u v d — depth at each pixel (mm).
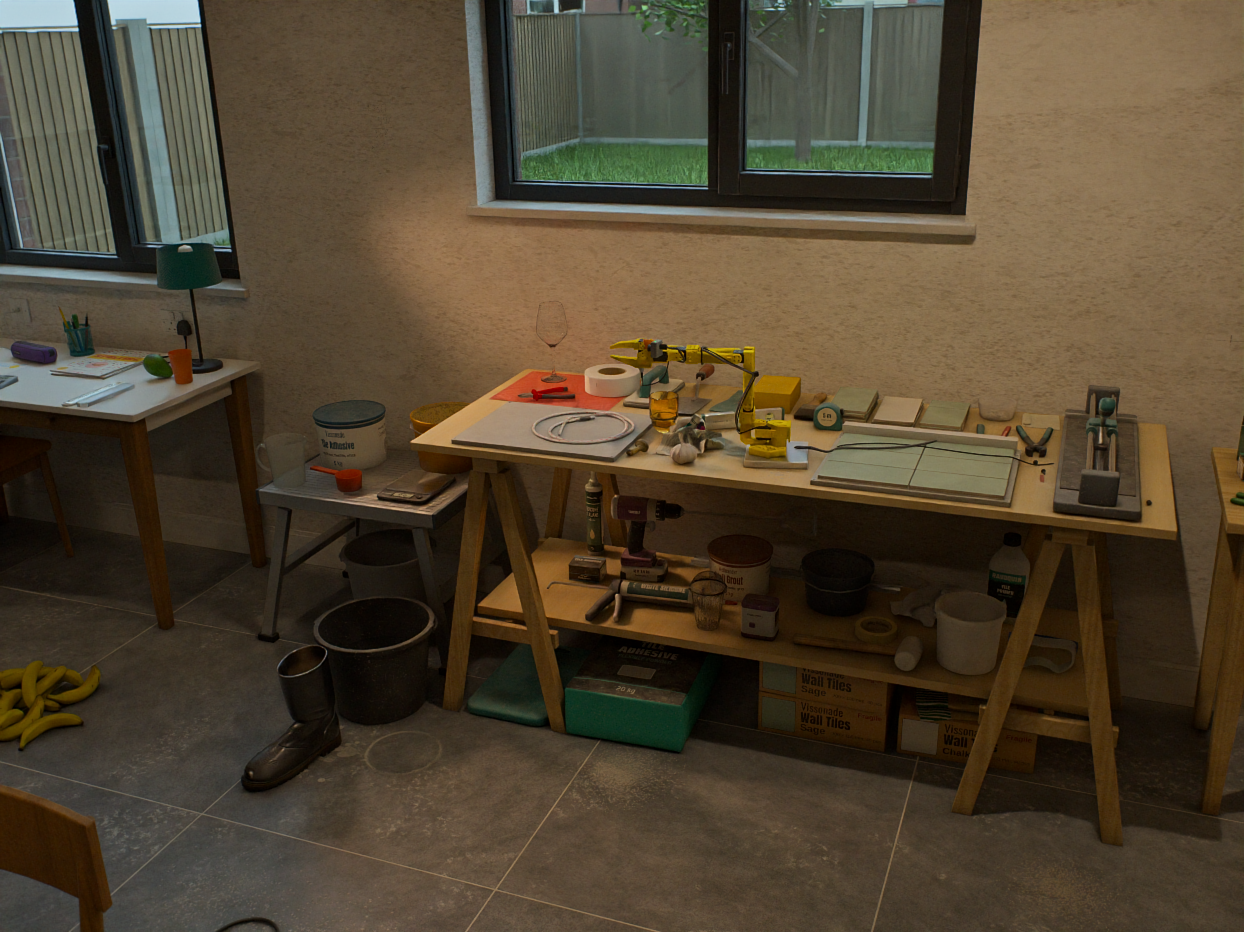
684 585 3373
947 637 2878
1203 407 3021
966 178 3154
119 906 2640
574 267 3527
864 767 3053
